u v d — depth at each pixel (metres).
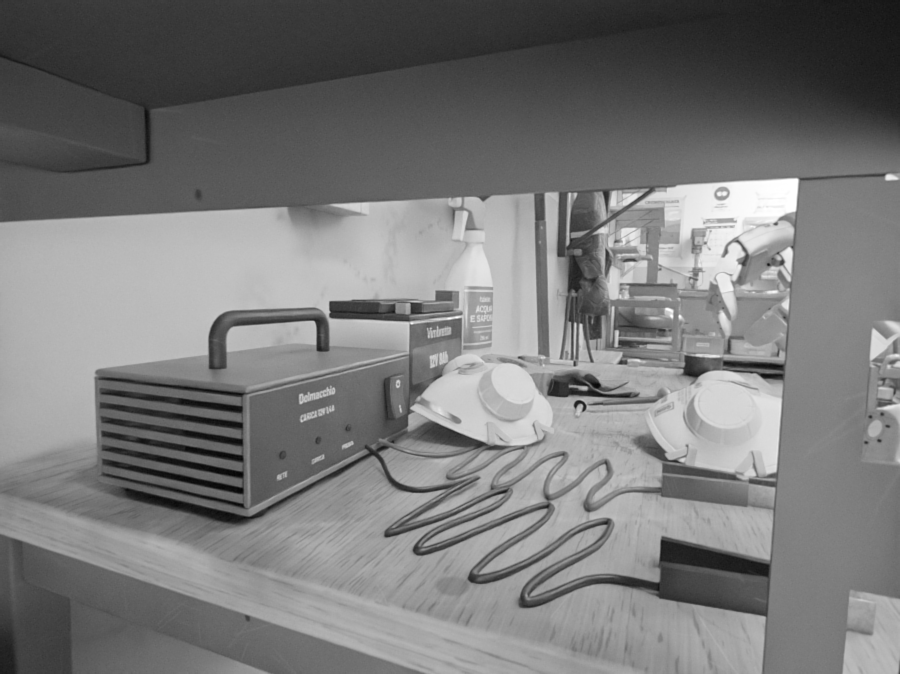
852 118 0.090
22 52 0.117
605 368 0.819
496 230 1.267
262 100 0.138
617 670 0.164
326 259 0.643
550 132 0.110
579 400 0.511
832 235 0.097
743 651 0.173
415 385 0.495
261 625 0.237
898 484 0.096
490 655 0.180
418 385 0.501
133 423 0.309
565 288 2.168
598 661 0.167
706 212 6.031
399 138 0.123
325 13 0.098
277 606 0.216
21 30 0.107
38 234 0.348
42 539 0.276
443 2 0.094
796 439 0.101
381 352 0.389
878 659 0.170
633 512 0.281
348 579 0.211
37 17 0.102
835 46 0.090
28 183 0.178
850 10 0.089
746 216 5.880
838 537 0.100
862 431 0.097
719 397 0.351
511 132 0.113
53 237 0.357
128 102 0.146
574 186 0.109
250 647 0.240
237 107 0.141
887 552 0.097
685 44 0.099
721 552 0.212
